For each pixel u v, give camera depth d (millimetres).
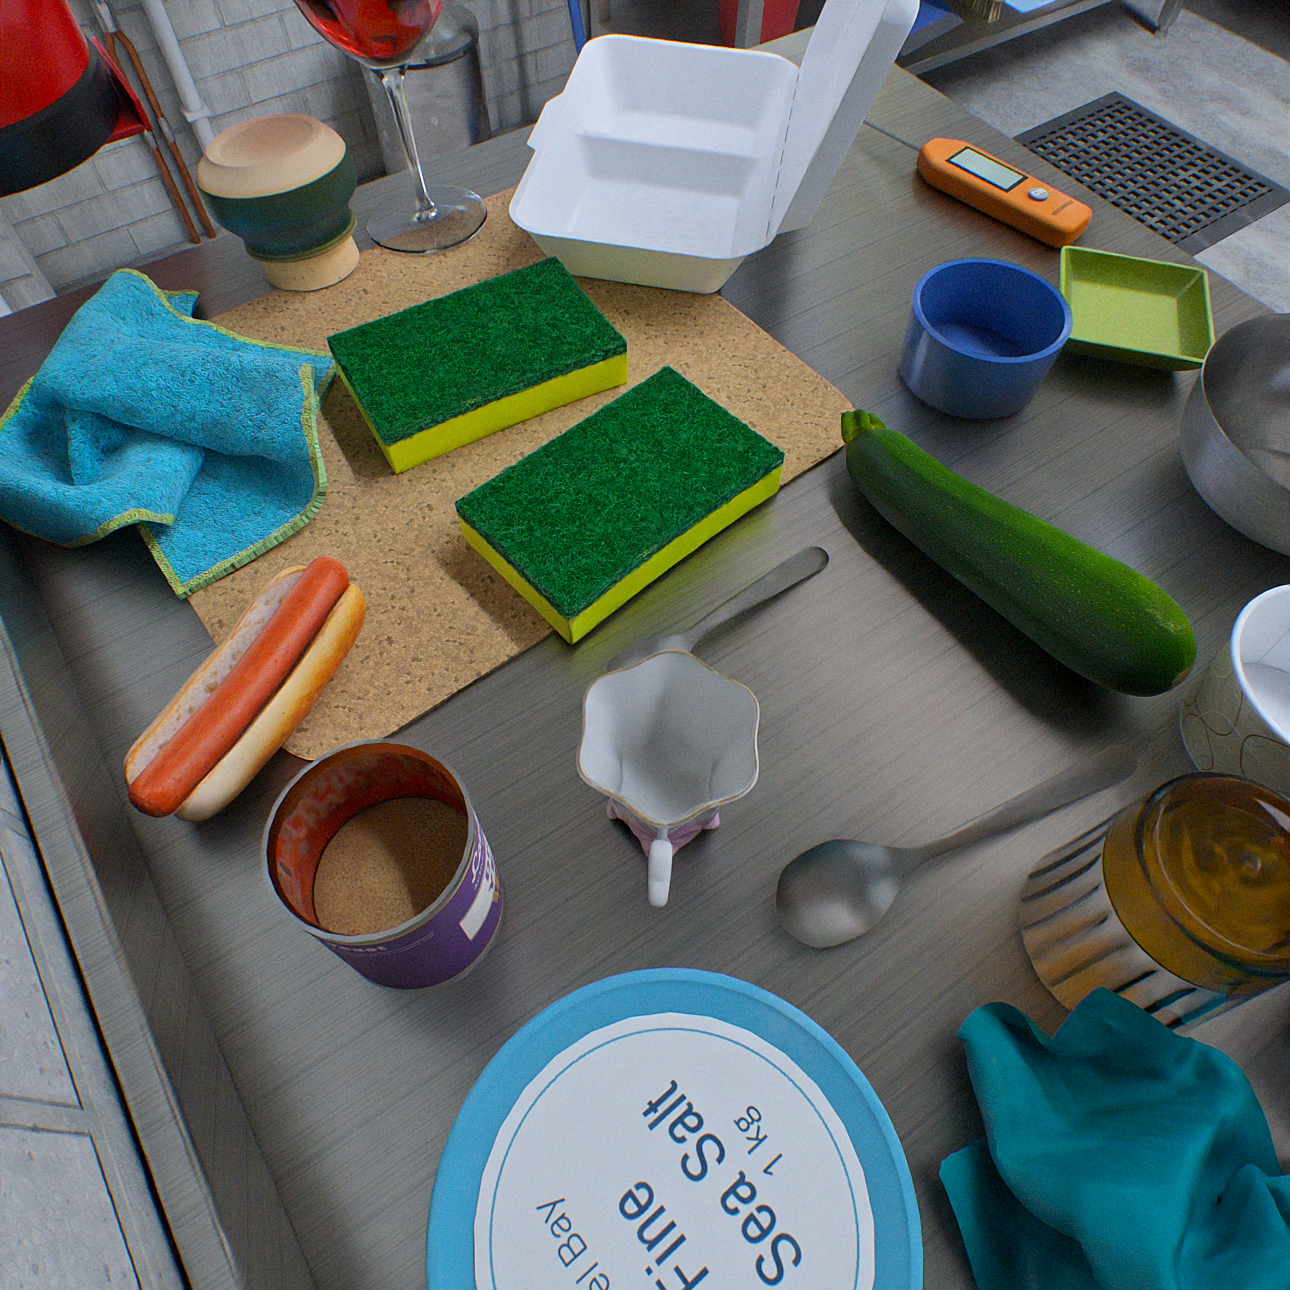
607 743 348
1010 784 394
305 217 507
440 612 435
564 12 2124
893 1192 203
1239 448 490
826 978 352
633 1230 199
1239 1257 255
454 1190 203
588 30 2190
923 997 349
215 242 585
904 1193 203
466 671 418
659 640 421
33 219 1809
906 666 425
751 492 454
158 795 348
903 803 390
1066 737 406
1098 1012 309
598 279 563
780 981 352
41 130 507
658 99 655
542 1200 202
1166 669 375
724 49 633
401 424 460
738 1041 219
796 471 483
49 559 453
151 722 407
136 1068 279
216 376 446
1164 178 2154
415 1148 321
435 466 483
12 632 368
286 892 300
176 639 430
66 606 439
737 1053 218
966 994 349
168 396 444
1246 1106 310
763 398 510
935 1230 309
